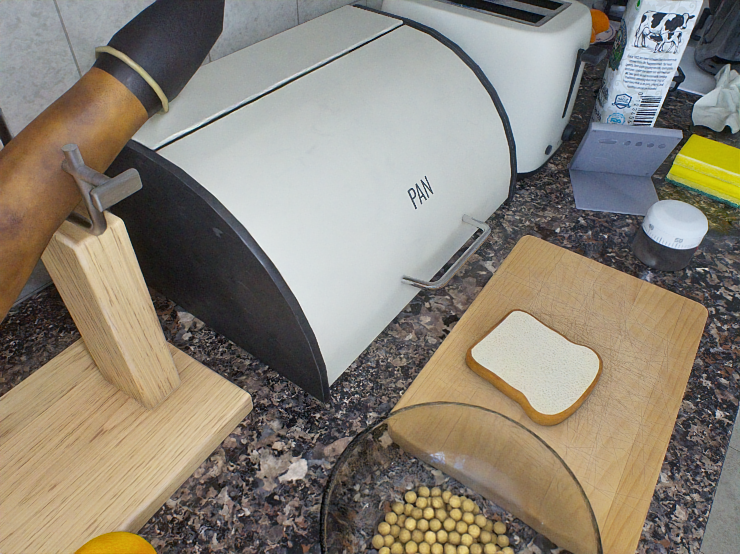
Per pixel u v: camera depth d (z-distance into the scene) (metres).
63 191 0.307
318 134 0.485
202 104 0.483
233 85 0.512
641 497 0.409
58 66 0.490
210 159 0.435
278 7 0.672
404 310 0.563
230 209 0.415
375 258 0.491
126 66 0.320
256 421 0.467
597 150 0.707
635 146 0.690
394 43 0.608
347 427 0.465
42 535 0.375
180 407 0.450
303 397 0.485
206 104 0.484
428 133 0.555
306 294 0.434
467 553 0.374
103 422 0.438
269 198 0.434
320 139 0.484
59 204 0.308
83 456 0.417
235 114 0.480
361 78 0.549
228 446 0.450
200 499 0.418
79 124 0.308
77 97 0.311
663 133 0.665
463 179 0.586
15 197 0.289
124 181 0.285
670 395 0.475
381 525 0.386
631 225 0.676
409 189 0.521
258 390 0.489
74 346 0.491
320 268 0.445
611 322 0.533
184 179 0.411
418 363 0.516
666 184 0.743
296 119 0.489
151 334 0.407
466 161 0.589
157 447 0.424
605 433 0.446
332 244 0.456
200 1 0.345
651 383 0.483
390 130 0.527
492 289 0.561
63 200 0.309
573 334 0.521
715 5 1.107
